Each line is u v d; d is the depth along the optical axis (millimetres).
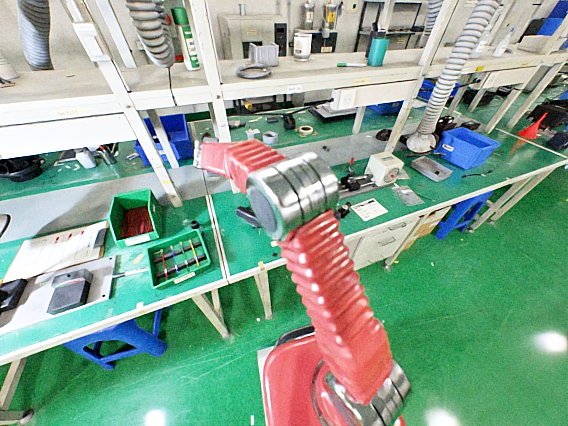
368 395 324
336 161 1359
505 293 1595
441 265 1752
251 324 1410
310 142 1529
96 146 1354
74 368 1227
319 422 494
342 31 3551
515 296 1581
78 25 528
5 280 757
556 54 1355
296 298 1537
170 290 748
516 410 1139
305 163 269
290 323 1419
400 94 1092
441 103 1065
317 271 277
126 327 1027
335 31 3319
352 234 941
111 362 1250
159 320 1305
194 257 815
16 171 1101
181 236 866
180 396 1151
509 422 1106
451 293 1587
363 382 308
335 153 1428
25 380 1185
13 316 668
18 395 1141
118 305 709
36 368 1224
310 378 550
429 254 1826
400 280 1652
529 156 1450
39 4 770
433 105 1090
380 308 1500
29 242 872
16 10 2078
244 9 2754
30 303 696
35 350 631
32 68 968
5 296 679
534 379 1235
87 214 995
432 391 1188
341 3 3244
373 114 1917
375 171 1131
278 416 502
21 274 774
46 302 699
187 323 1406
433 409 1135
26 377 1194
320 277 281
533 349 1341
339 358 311
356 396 327
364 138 1589
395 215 1030
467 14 4203
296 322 1424
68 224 950
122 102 683
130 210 959
